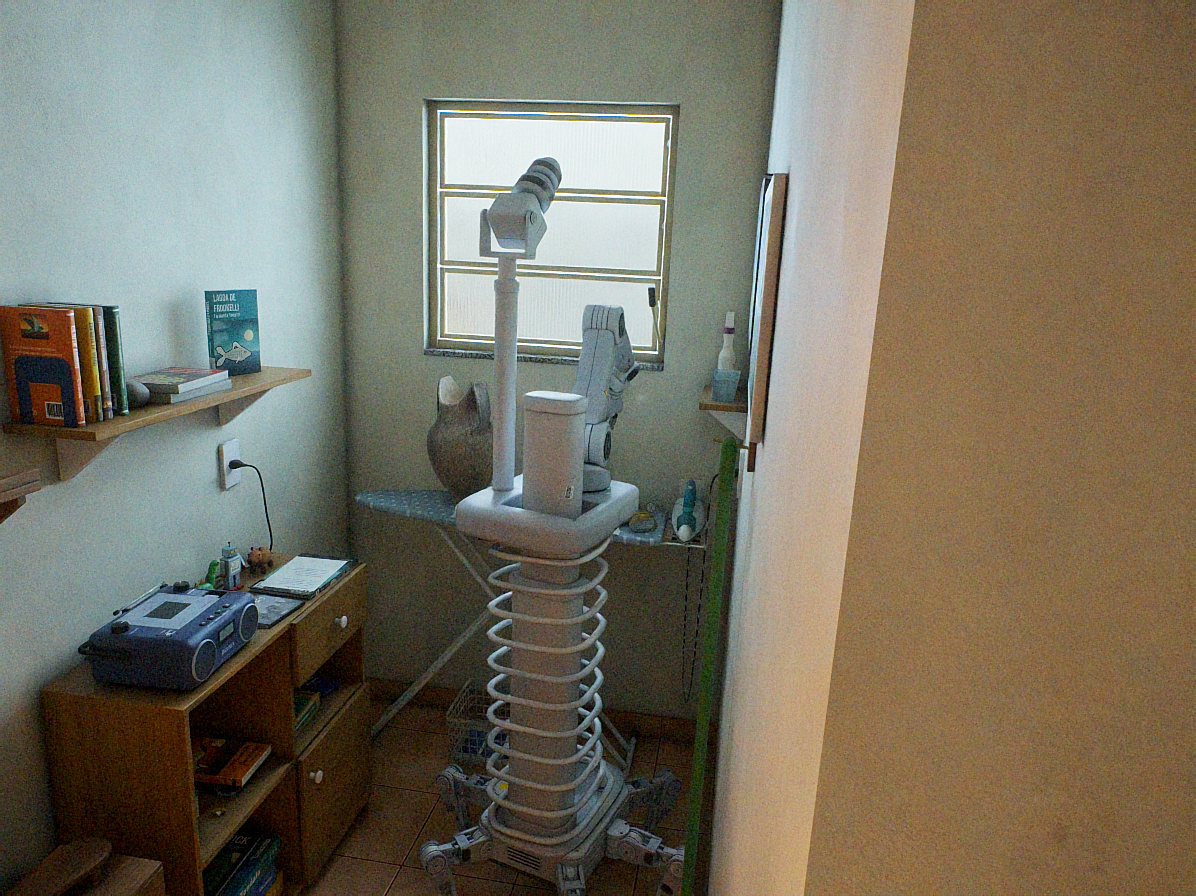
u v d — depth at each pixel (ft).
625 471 9.330
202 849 5.869
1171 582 0.973
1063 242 0.908
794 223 2.764
